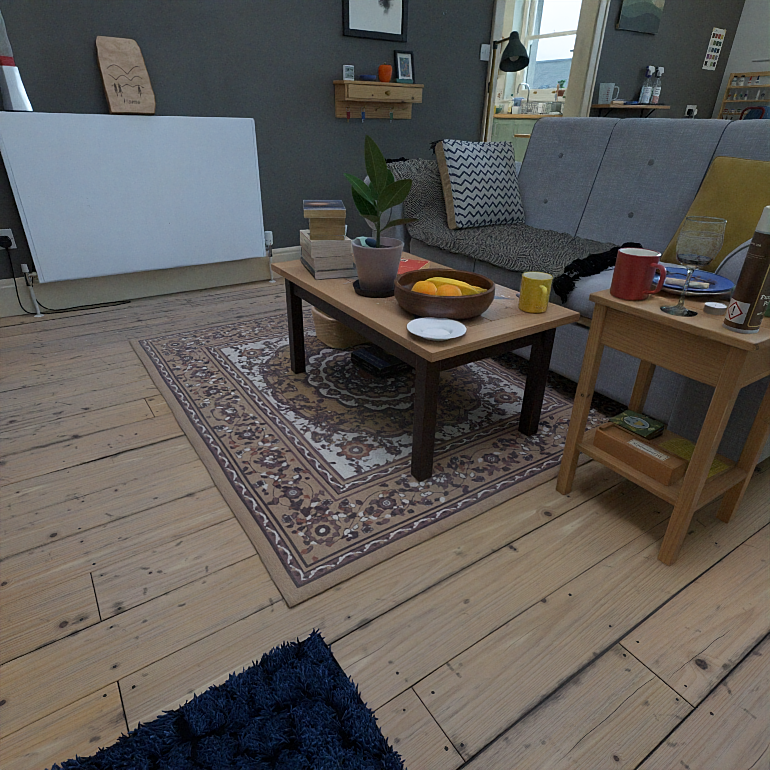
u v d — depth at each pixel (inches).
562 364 71.41
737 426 52.12
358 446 61.94
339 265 67.26
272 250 122.09
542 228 96.28
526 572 45.77
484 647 39.26
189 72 99.86
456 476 57.18
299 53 109.34
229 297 111.43
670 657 38.99
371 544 47.90
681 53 175.51
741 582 45.44
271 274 121.49
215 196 106.79
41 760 32.25
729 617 42.25
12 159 87.22
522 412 64.21
